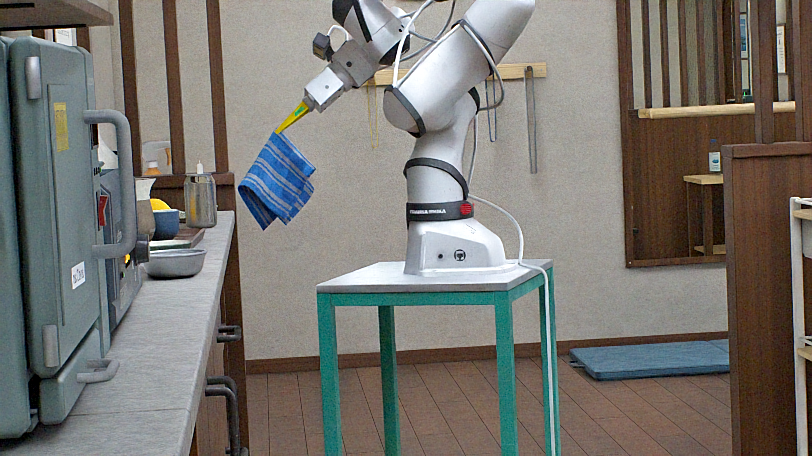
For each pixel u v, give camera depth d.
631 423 5.683
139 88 6.939
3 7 2.996
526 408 6.033
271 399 6.457
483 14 3.270
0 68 1.344
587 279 7.151
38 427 1.475
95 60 6.223
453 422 5.846
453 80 3.312
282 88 6.986
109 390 1.647
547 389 3.575
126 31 4.170
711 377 6.470
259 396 6.534
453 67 3.308
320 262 7.054
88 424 1.478
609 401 6.089
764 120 4.317
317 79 3.626
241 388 4.247
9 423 1.361
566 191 7.115
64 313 1.394
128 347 1.929
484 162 7.077
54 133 1.391
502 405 3.216
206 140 6.977
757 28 4.306
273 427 5.912
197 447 1.992
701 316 7.203
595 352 6.954
